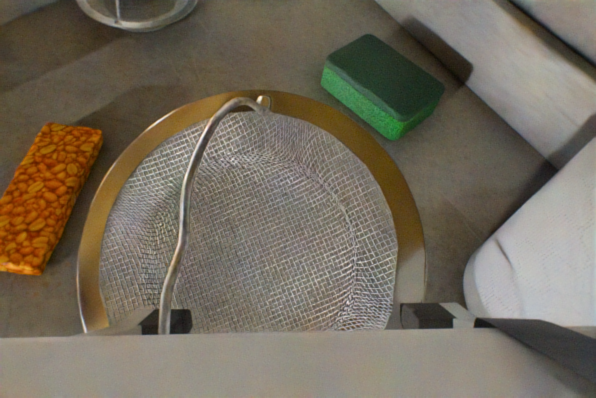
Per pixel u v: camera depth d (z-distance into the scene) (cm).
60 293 27.7
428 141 39.1
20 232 28.1
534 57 36.8
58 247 29.4
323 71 40.2
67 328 26.6
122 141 34.9
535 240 24.0
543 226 23.5
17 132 34.2
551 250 22.7
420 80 38.6
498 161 38.8
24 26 40.9
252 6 46.9
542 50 36.0
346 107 40.2
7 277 27.9
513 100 40.0
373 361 5.9
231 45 43.0
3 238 27.7
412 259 12.8
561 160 38.3
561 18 36.0
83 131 33.1
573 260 21.5
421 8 44.9
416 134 39.4
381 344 6.5
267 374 5.6
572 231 21.4
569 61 34.7
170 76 39.6
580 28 35.0
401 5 47.0
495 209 35.7
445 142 39.3
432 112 40.5
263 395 5.1
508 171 38.3
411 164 37.3
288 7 47.6
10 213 28.7
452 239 33.6
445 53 44.5
